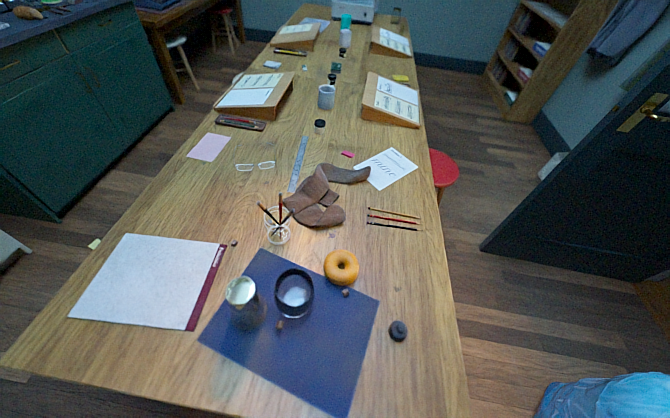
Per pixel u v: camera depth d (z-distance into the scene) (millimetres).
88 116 1606
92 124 1639
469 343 1315
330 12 2263
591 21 2100
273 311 622
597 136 1013
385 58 1693
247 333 587
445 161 1527
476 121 2725
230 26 3280
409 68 1619
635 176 1117
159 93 2153
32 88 1307
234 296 530
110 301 605
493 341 1331
